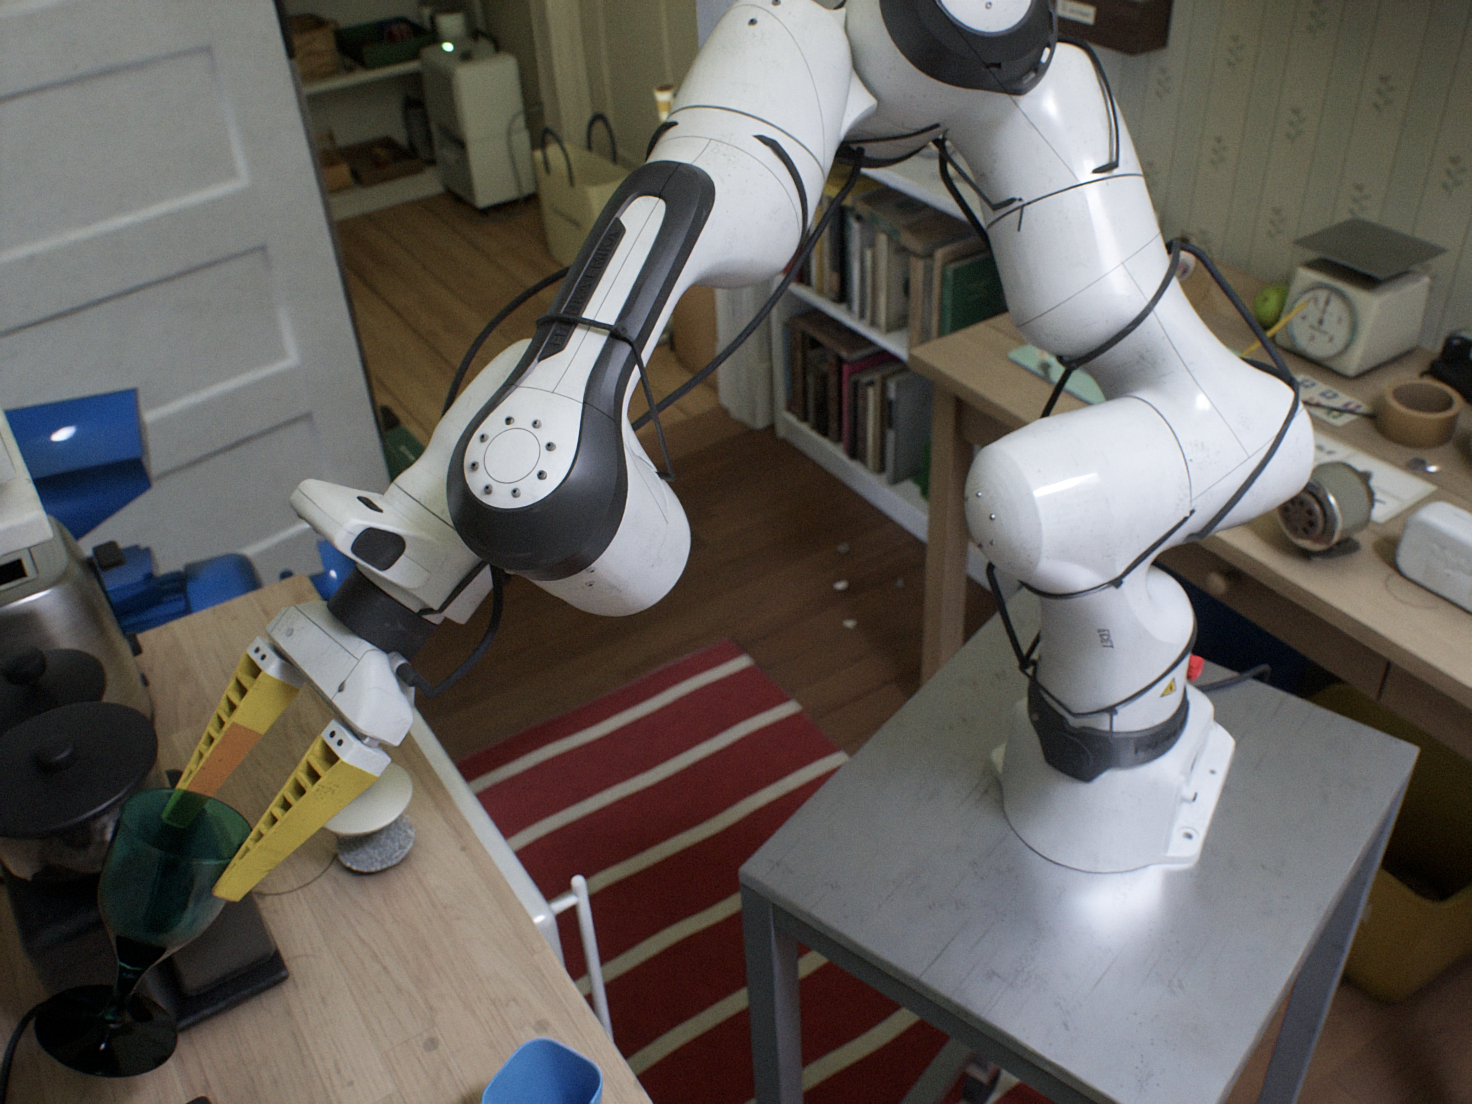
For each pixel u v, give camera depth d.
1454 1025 1.936
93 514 1.841
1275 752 1.173
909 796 1.154
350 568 2.087
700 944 2.108
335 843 1.127
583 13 4.110
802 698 2.553
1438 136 1.877
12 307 2.149
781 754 2.431
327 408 2.612
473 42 4.407
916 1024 1.975
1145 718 1.002
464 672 0.788
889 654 2.641
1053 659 1.008
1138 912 1.045
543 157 3.982
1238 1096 1.865
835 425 3.095
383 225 4.498
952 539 2.210
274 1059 0.965
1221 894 1.055
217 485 2.535
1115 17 2.179
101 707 0.928
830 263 2.860
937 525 2.211
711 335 3.405
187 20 2.145
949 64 0.829
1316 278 1.915
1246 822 1.112
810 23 0.841
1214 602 2.317
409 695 0.818
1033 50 0.842
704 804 2.343
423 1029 0.979
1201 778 1.141
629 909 2.169
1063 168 0.886
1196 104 2.204
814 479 3.148
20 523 0.711
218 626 1.368
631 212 0.768
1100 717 1.004
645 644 2.702
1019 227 0.897
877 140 0.921
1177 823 1.102
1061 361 0.962
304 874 1.102
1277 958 1.006
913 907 1.060
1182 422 0.893
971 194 2.422
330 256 2.483
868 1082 1.905
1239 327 2.058
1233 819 1.115
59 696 1.008
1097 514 0.869
